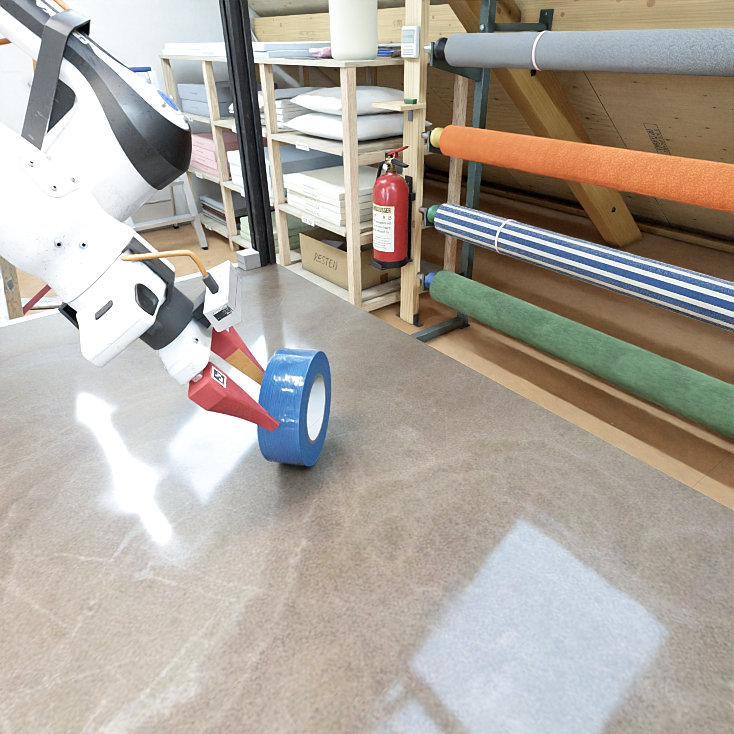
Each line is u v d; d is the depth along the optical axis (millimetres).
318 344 925
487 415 746
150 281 466
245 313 1033
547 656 456
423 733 407
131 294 438
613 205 3207
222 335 586
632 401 2028
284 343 929
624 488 623
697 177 1304
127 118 456
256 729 411
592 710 419
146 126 464
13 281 1761
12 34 429
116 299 445
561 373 2202
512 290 2922
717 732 405
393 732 408
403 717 417
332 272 2750
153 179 499
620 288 1552
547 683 437
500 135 1738
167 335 503
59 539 571
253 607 499
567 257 1656
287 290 1124
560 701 425
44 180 418
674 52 1256
